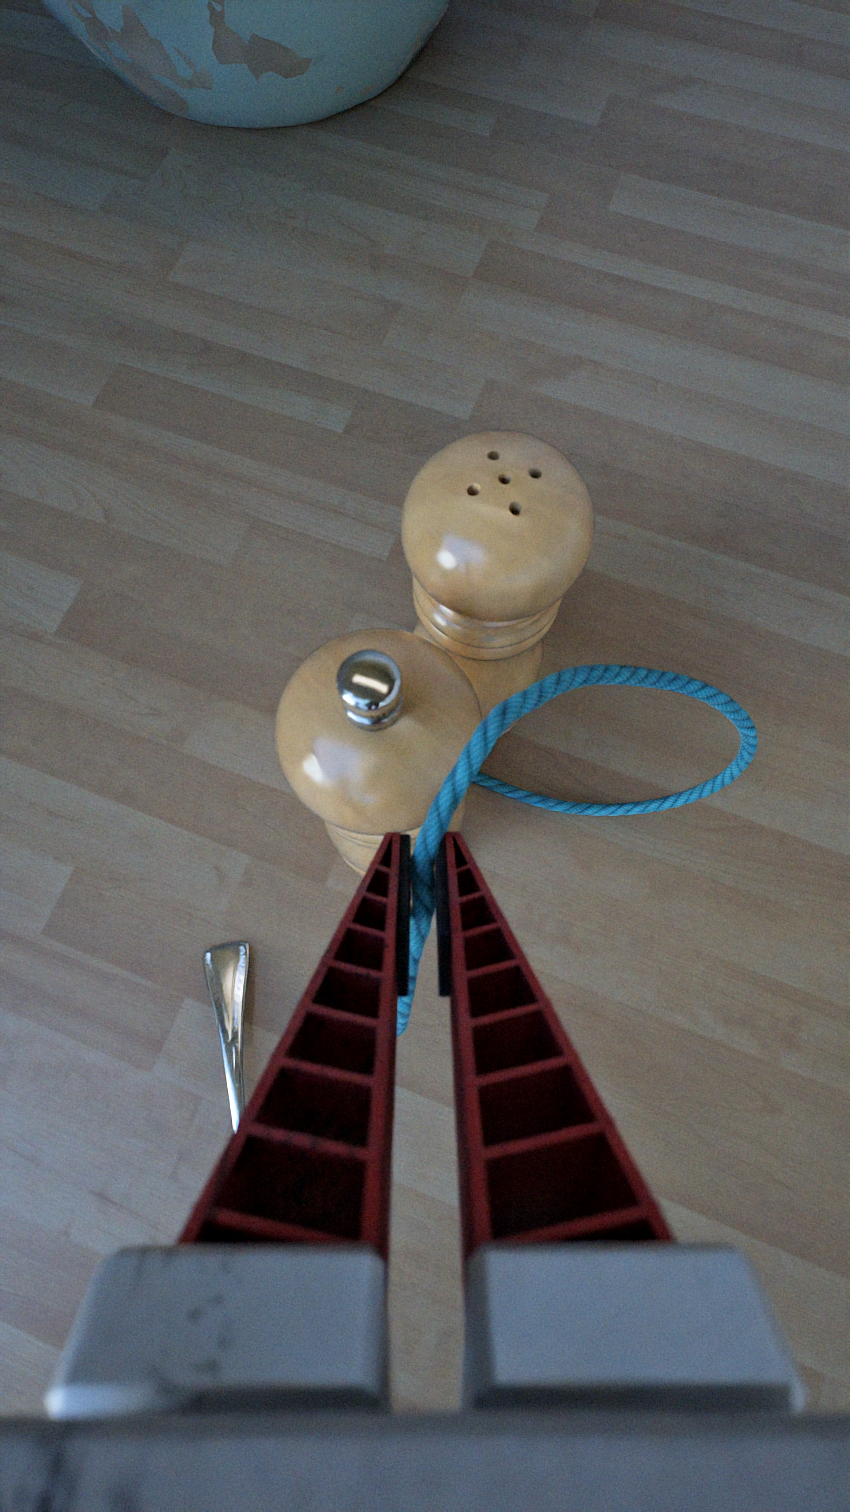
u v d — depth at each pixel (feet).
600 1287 0.184
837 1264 0.754
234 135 1.241
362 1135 0.278
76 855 0.884
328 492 1.032
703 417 1.066
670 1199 0.772
